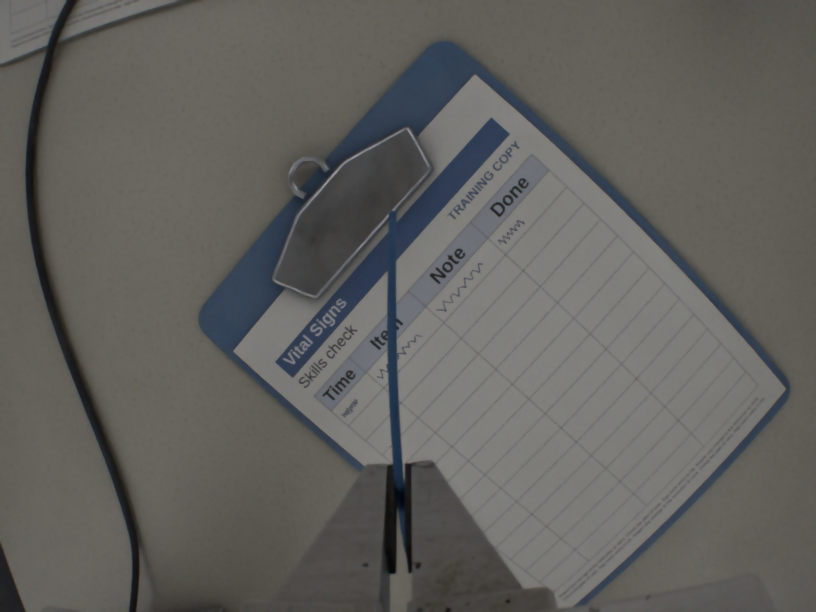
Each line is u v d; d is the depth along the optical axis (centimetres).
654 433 33.9
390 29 32.0
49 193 34.3
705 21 30.8
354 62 32.4
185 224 34.1
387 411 34.5
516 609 10.5
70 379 35.9
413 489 15.2
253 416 35.5
